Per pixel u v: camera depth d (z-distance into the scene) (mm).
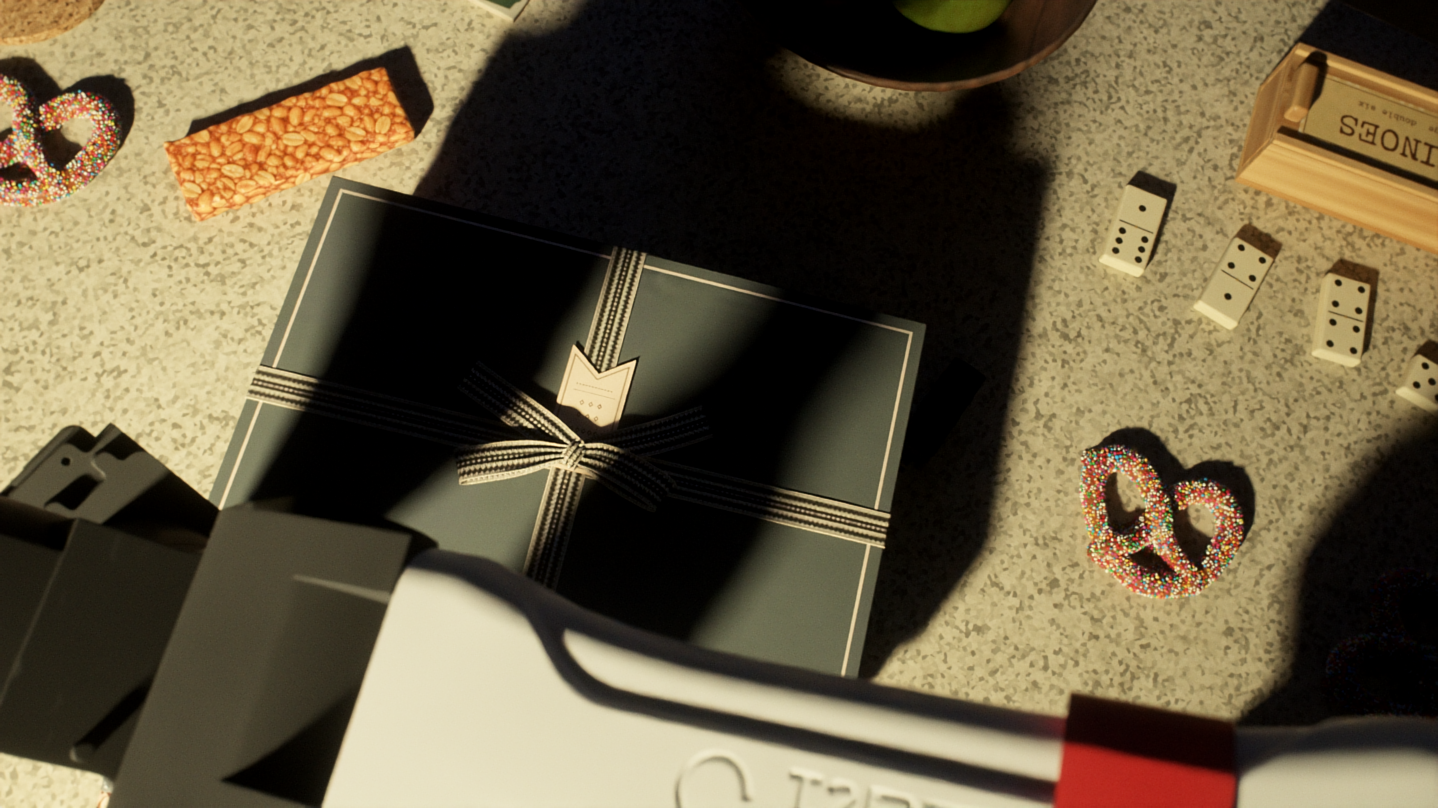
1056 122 706
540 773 211
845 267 666
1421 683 611
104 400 610
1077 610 618
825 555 530
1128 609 621
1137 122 710
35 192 630
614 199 668
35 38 664
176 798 233
